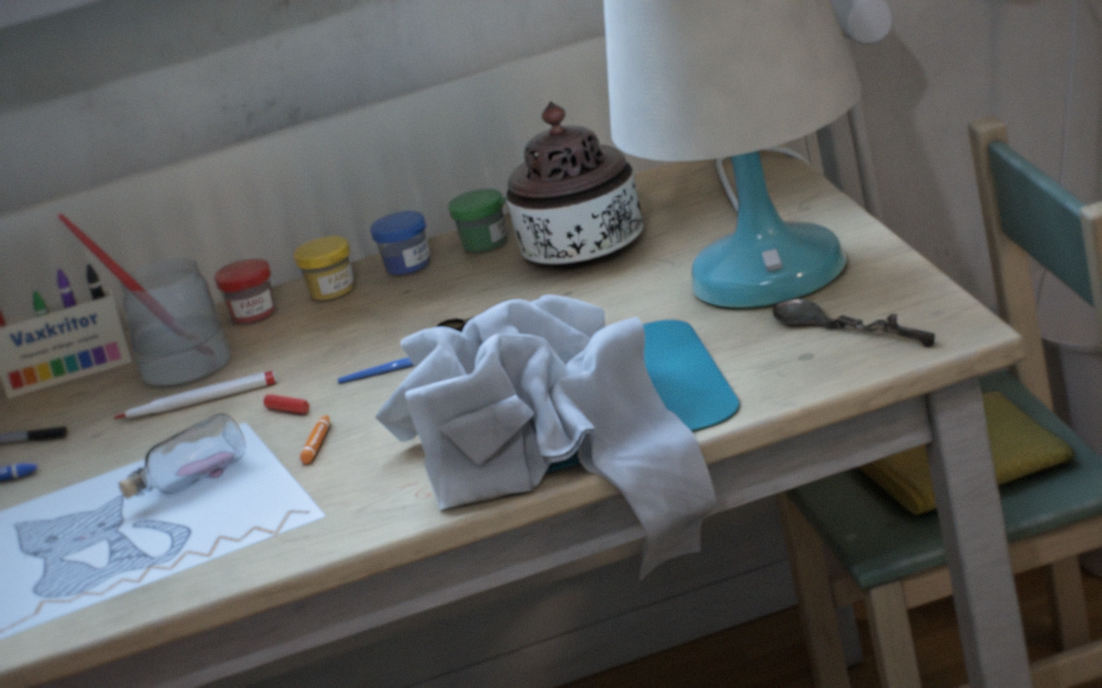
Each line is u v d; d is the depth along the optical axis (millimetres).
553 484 2148
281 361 2462
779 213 2523
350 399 2362
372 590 2172
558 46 2669
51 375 2518
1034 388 2673
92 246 2414
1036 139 2887
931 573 2435
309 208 2636
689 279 2436
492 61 2704
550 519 2194
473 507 2142
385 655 2876
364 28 2660
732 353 2287
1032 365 2665
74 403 2475
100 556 2199
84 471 2345
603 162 2495
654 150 2284
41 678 2076
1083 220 2370
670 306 2394
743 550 2948
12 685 2072
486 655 2907
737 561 2951
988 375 2687
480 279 2532
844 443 2242
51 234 2578
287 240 2643
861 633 2900
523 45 2707
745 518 2937
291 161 2617
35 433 2417
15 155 2610
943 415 2244
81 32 2589
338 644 2788
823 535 2491
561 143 2482
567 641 2919
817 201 2530
